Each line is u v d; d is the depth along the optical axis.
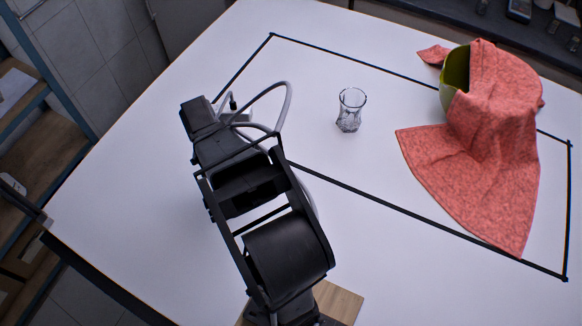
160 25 1.842
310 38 1.078
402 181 0.790
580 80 0.996
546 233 0.705
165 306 0.642
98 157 0.840
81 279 1.464
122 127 0.893
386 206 0.756
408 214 0.744
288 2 1.197
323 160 0.825
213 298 0.653
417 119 0.891
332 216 0.746
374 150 0.839
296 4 1.188
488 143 0.774
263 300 0.276
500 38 1.038
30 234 1.279
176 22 1.757
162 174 0.810
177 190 0.786
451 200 0.756
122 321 1.367
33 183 1.226
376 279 0.669
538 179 0.779
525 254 0.681
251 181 0.304
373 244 0.709
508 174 0.790
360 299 0.636
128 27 1.731
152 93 0.959
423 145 0.840
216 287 0.665
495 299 0.633
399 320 0.623
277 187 0.301
